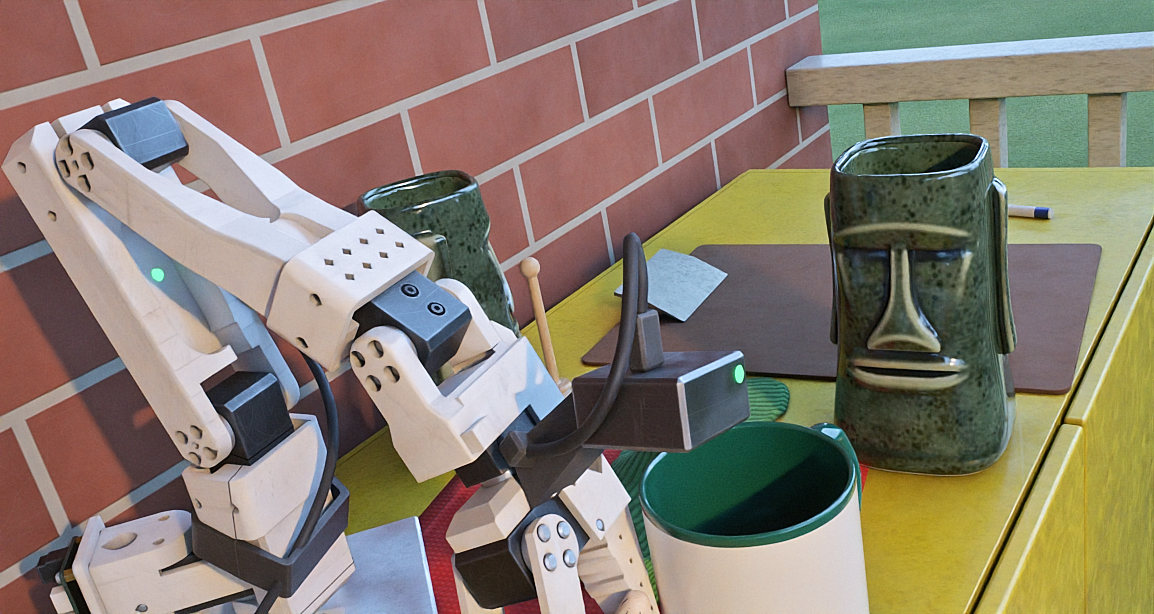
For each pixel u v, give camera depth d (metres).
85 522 0.581
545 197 0.893
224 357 0.429
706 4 1.087
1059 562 0.540
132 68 0.583
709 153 1.116
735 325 0.757
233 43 0.634
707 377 0.326
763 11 1.192
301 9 0.673
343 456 0.690
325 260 0.363
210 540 0.439
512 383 0.385
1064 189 0.894
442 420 0.355
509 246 0.859
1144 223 0.796
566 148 0.912
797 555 0.370
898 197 0.495
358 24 0.712
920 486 0.540
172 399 0.414
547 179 0.893
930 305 0.511
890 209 0.498
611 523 0.394
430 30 0.767
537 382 0.396
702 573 0.379
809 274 0.818
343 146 0.709
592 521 0.386
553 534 0.364
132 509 0.603
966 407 0.524
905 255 0.506
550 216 0.900
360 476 0.661
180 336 0.435
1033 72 1.093
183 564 0.466
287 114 0.670
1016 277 0.743
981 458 0.531
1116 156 1.100
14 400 0.544
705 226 0.979
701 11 1.080
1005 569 0.474
